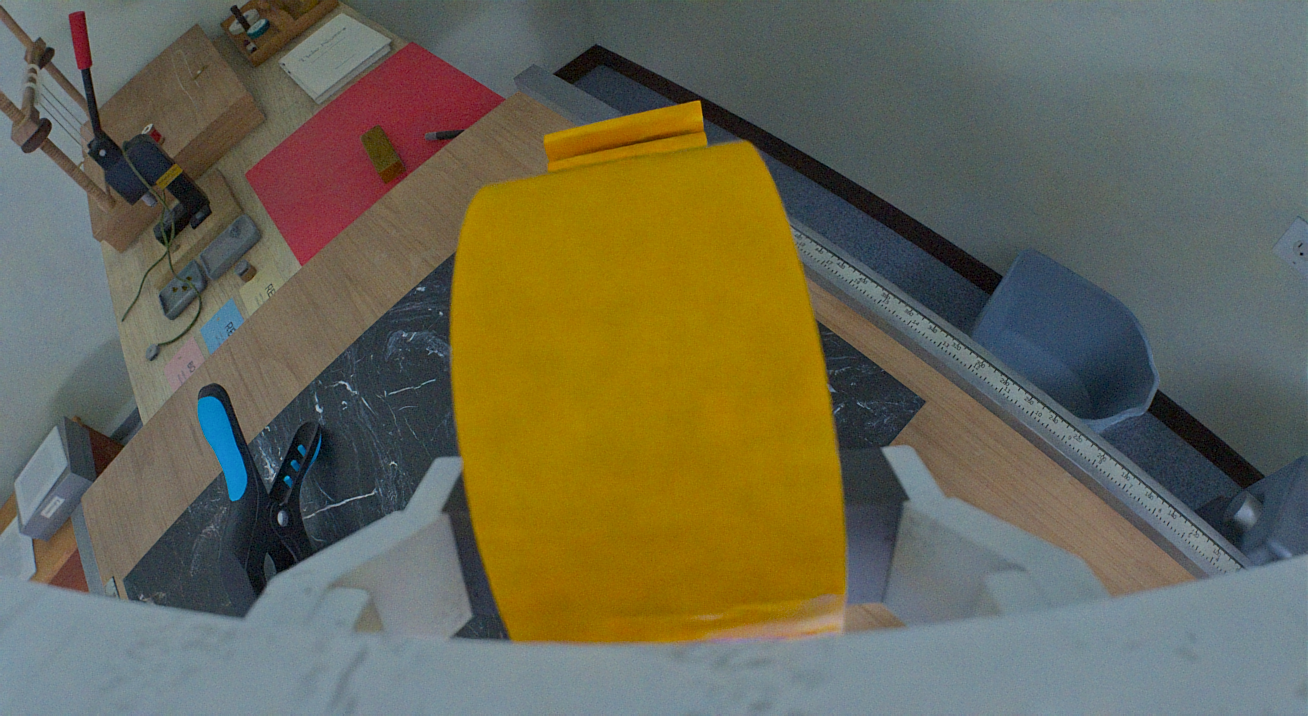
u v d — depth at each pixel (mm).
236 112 859
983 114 1098
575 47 1960
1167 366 1129
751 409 68
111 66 1033
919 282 1487
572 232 77
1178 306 1015
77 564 1155
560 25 1864
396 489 453
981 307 1430
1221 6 612
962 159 1225
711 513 68
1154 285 1034
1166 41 715
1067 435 375
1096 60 833
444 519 81
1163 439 1209
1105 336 1169
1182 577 333
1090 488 369
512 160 592
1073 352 1280
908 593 84
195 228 786
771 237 73
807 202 1648
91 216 810
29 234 1072
